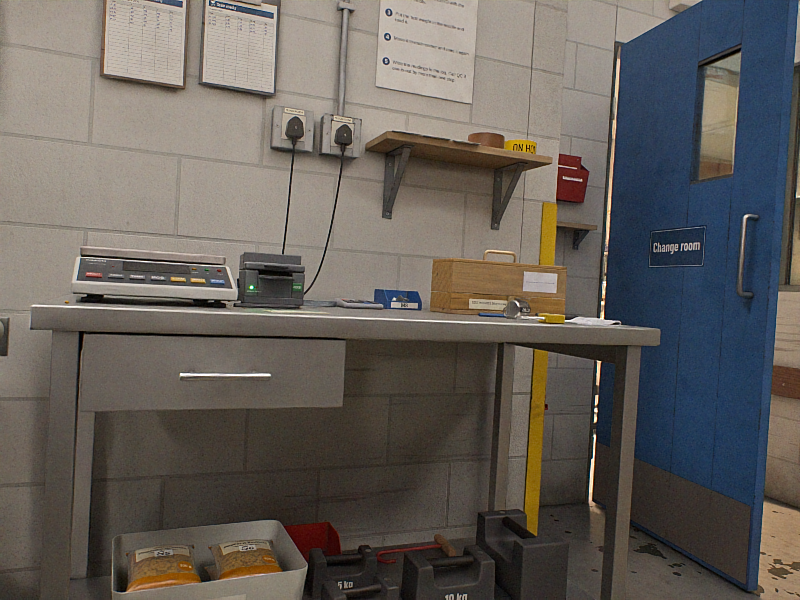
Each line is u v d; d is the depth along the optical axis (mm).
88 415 1452
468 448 1919
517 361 1972
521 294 1625
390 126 1783
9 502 1466
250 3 1602
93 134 1501
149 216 1555
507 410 1877
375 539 1816
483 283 1586
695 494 2244
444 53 1833
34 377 1475
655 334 1386
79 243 1499
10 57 1432
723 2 2236
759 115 2064
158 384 1016
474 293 1579
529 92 1950
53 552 980
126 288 1085
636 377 1404
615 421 1417
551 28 1970
